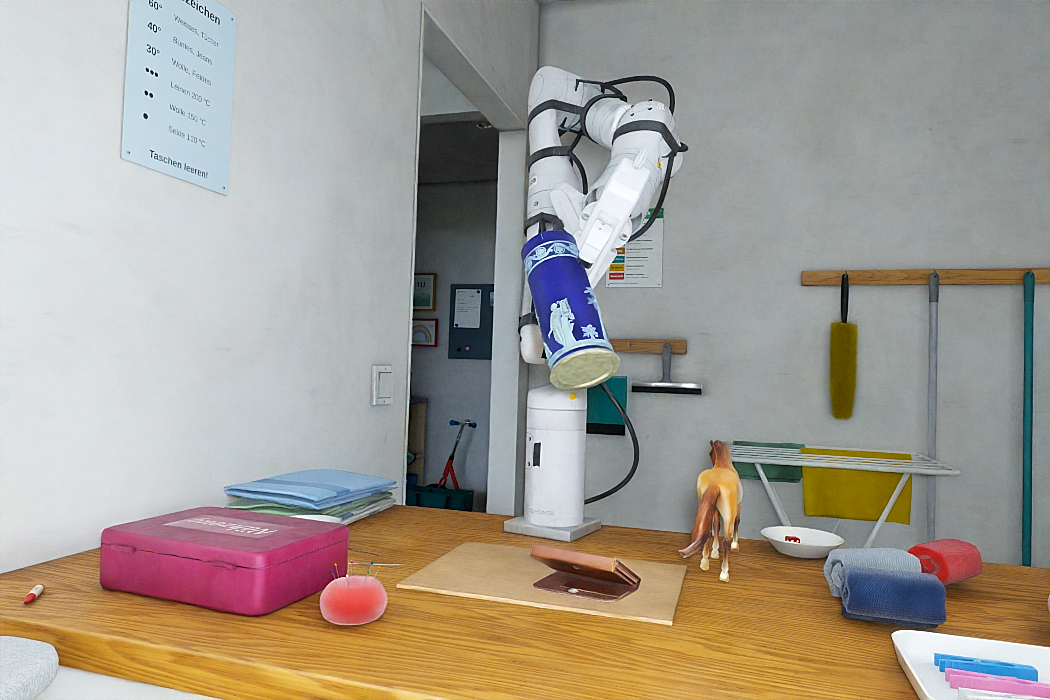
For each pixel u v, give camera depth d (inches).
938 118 92.35
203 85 41.29
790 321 96.70
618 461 102.93
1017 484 87.84
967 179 91.02
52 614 25.75
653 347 101.52
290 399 50.15
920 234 92.37
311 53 51.74
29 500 31.72
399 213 65.63
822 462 74.81
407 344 67.77
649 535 41.54
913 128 93.18
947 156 91.83
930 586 26.37
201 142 41.23
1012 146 89.66
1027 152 89.14
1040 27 89.32
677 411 100.72
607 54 106.19
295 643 23.81
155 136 37.99
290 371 50.09
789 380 96.39
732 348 98.84
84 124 33.99
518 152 103.51
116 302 35.95
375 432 62.10
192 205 40.80
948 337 90.86
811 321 95.89
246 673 22.20
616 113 38.46
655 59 103.96
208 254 42.11
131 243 36.76
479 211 213.12
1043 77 88.98
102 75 34.89
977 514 89.00
